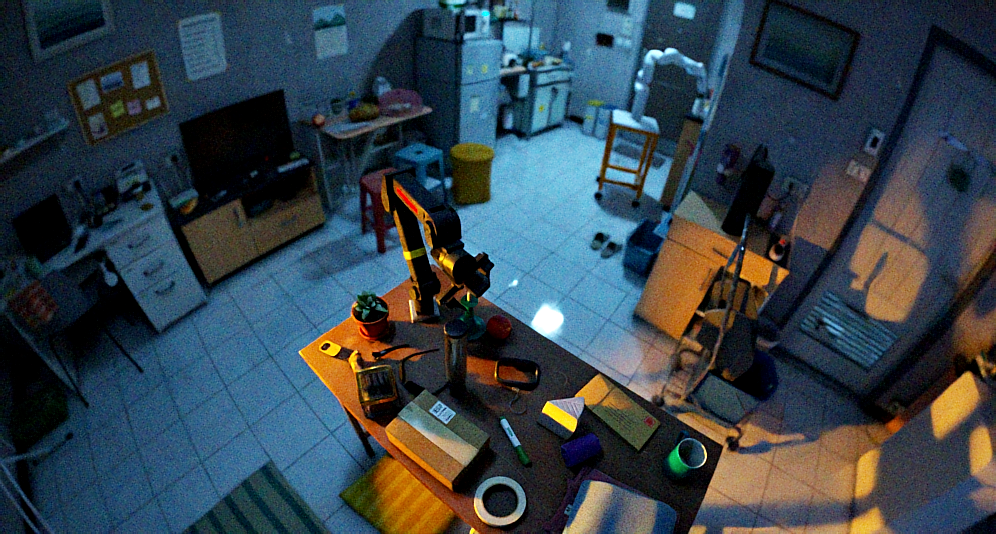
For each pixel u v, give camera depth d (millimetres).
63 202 1303
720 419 1478
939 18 694
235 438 1406
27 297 885
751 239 1602
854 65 1084
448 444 774
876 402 1587
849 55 1069
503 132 4319
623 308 2262
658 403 1664
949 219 1053
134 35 1276
